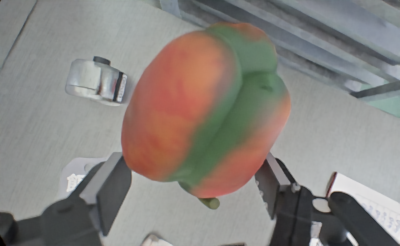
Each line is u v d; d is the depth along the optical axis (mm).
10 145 204
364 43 445
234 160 86
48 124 213
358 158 294
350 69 583
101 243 55
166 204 233
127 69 233
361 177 294
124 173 106
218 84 66
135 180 228
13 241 61
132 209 225
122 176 103
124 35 235
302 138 276
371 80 597
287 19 470
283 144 270
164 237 231
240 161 88
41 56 215
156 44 242
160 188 233
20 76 209
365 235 73
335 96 292
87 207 72
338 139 289
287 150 271
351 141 293
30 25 214
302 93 281
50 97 214
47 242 58
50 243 58
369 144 300
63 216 67
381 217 291
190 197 240
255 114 76
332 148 286
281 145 269
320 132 283
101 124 224
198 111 70
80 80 171
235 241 248
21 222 68
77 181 214
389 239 72
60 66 218
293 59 633
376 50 453
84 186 88
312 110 282
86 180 91
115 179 95
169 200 234
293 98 277
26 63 211
